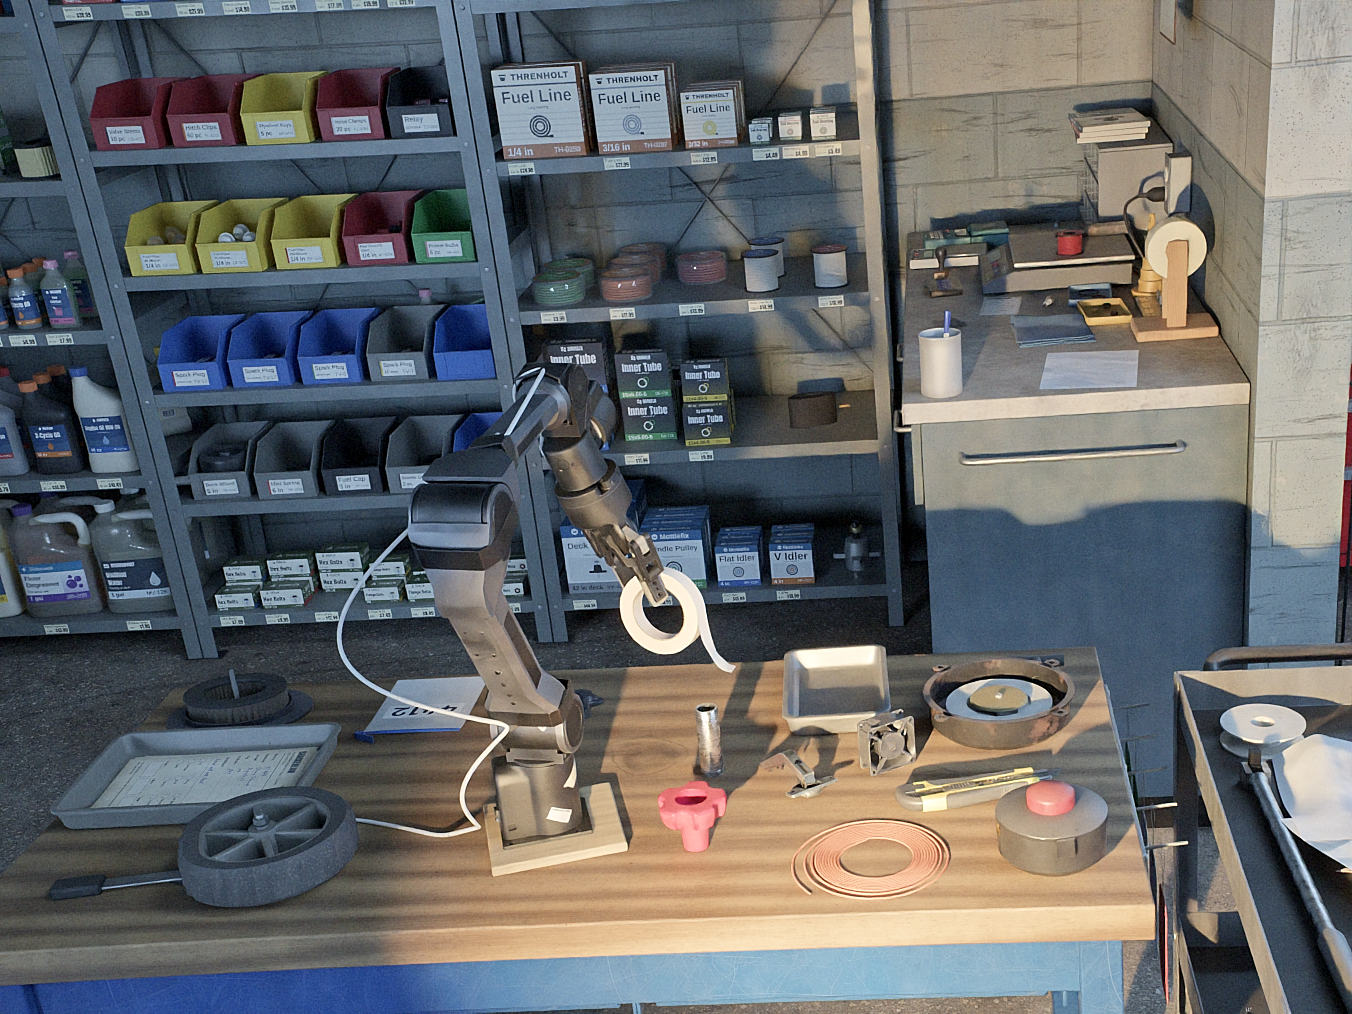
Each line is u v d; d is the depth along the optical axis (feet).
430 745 6.959
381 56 14.356
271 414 15.640
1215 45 10.953
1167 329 10.953
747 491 15.686
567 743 5.992
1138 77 14.100
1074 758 6.463
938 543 10.530
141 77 14.498
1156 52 13.762
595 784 6.554
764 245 13.949
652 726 6.961
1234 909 10.430
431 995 5.969
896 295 14.896
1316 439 9.980
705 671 7.400
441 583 5.429
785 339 15.102
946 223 14.631
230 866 5.879
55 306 13.941
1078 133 13.253
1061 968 5.792
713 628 14.802
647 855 6.055
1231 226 10.538
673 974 5.886
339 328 14.693
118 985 6.009
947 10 13.971
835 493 15.649
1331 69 9.189
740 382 15.279
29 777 13.231
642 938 5.708
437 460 5.547
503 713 5.924
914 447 10.340
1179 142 12.627
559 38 14.217
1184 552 10.470
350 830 6.113
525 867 6.016
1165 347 10.849
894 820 6.145
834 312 14.983
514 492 5.505
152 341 15.432
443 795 6.570
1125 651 10.753
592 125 13.484
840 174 14.517
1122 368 10.505
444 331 14.195
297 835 6.092
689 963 5.865
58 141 13.313
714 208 14.684
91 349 15.494
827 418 14.337
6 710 14.356
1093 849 5.714
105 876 6.164
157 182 14.716
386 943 5.766
